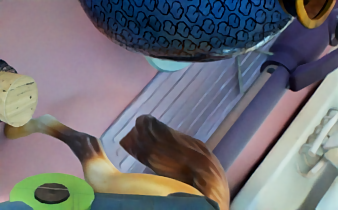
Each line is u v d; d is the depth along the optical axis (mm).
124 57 467
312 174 651
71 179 146
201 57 288
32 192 142
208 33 271
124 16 277
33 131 399
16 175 422
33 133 423
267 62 564
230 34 272
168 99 515
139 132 407
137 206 139
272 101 544
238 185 650
